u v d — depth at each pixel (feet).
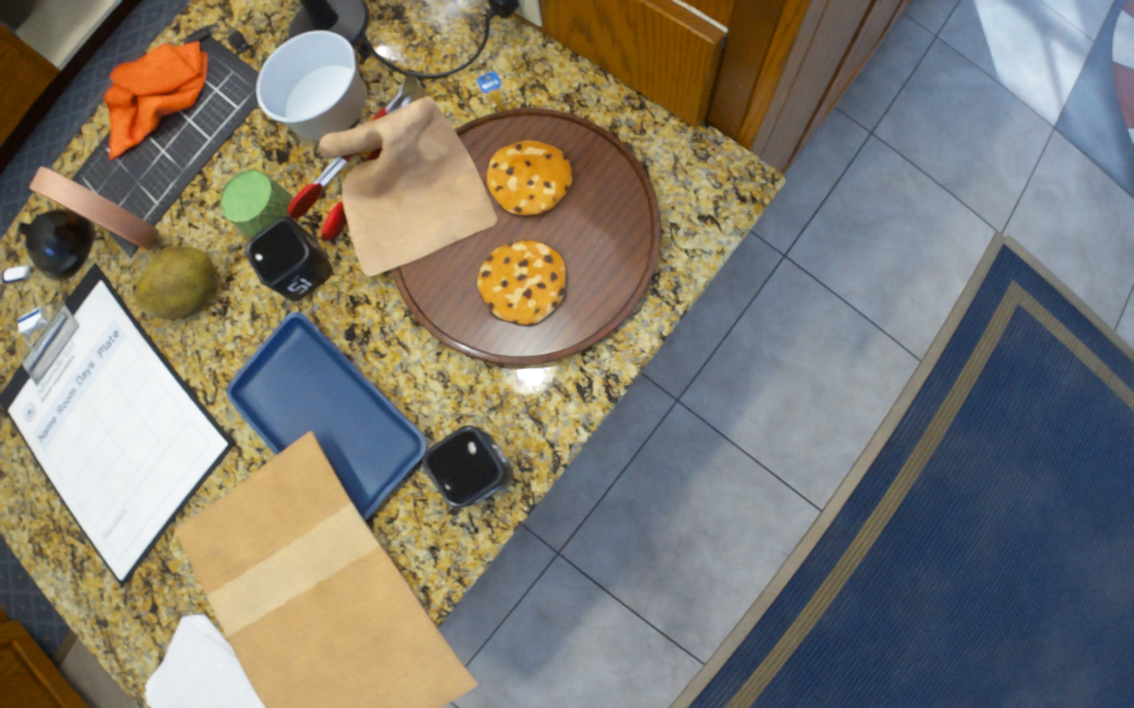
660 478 4.507
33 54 4.739
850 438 4.478
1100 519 4.238
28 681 3.988
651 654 4.307
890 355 4.559
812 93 2.867
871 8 2.665
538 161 2.177
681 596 4.364
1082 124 4.790
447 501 1.892
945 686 4.123
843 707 4.156
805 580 4.332
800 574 4.341
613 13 1.945
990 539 4.287
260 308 2.232
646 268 2.127
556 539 4.474
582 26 2.131
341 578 2.038
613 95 2.295
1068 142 4.767
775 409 4.542
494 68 2.340
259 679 1.974
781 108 2.352
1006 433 4.409
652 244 2.136
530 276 2.106
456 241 2.183
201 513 2.108
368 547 2.024
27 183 5.266
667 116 2.270
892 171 4.792
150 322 2.252
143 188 2.346
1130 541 4.186
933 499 4.367
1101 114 4.798
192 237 2.299
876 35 3.941
